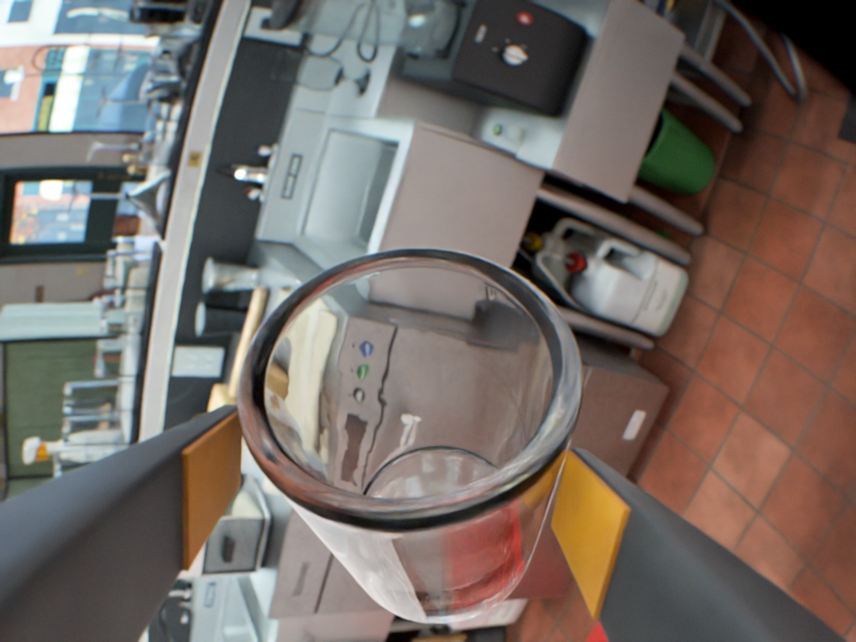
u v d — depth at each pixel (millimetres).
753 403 1075
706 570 71
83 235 5439
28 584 53
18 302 5487
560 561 1482
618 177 804
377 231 899
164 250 940
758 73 780
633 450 1294
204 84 736
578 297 1197
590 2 591
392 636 2458
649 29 591
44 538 59
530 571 1465
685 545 78
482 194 880
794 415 990
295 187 1143
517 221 935
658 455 1333
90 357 4719
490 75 674
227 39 684
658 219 1185
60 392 4826
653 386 1174
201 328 1278
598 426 1204
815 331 901
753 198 935
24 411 4799
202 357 1370
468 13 602
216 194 1132
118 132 4681
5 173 4397
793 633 57
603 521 103
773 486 1064
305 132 1052
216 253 1236
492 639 1908
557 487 1292
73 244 5461
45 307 4119
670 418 1287
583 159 767
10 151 4258
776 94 768
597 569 104
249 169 1088
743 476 1128
